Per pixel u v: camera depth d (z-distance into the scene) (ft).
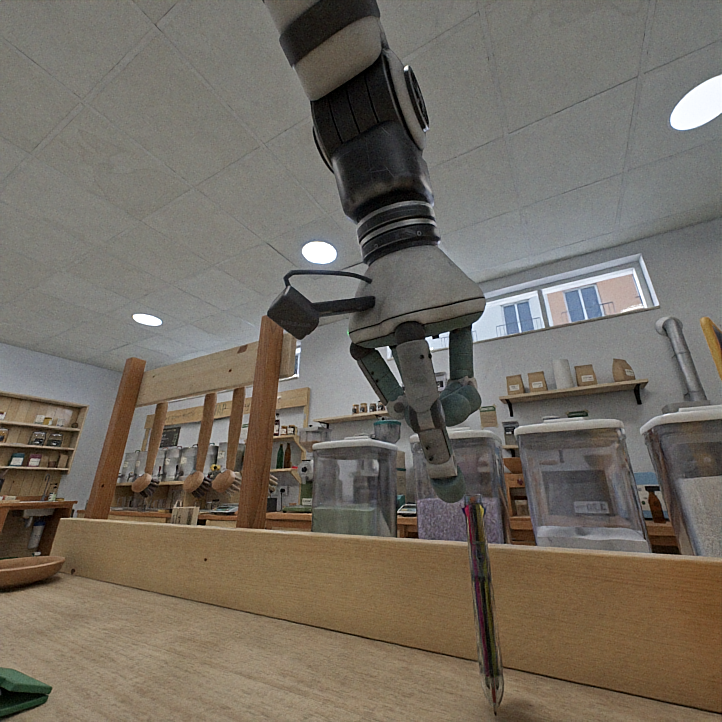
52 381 15.656
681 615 0.814
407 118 0.741
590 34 4.768
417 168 0.746
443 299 0.692
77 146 6.241
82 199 7.380
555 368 8.313
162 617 1.342
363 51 0.685
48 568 1.830
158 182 6.991
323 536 1.325
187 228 8.235
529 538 6.114
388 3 4.440
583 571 0.924
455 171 6.820
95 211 7.702
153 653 1.048
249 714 0.761
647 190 7.309
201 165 6.634
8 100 5.495
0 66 5.054
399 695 0.824
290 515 8.500
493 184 7.123
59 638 1.162
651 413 7.545
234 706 0.789
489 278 10.351
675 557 0.859
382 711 0.766
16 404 14.442
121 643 1.119
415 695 0.823
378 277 0.762
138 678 0.911
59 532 2.236
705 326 0.510
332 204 7.583
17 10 4.467
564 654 0.891
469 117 5.823
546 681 0.876
